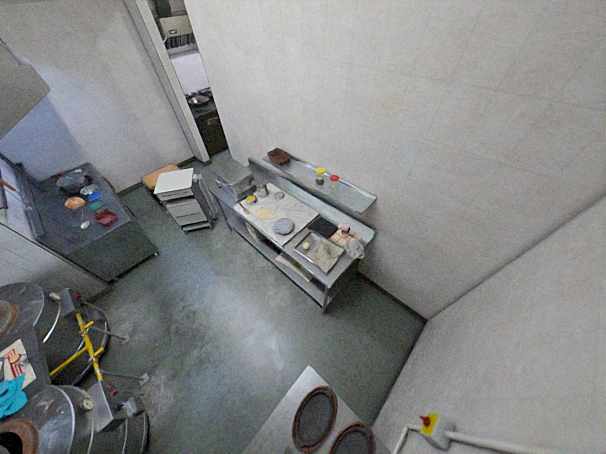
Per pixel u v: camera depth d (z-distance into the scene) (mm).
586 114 843
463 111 1097
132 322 2509
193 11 2054
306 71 1587
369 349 2230
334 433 1225
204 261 3011
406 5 1017
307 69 1572
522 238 1242
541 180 1043
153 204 3831
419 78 1144
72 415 1298
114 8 2840
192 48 4094
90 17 2736
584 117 850
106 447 1419
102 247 2477
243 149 2955
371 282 2651
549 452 484
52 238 2244
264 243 2876
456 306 1763
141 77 3380
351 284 2700
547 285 904
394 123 1366
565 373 602
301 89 1710
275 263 2669
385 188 1701
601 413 474
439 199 1449
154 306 2622
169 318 2521
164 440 1851
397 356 2180
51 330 1772
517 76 908
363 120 1499
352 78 1386
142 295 2721
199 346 2315
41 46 2582
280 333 2365
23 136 2825
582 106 838
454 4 913
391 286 2408
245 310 2544
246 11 1646
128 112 3479
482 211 1307
